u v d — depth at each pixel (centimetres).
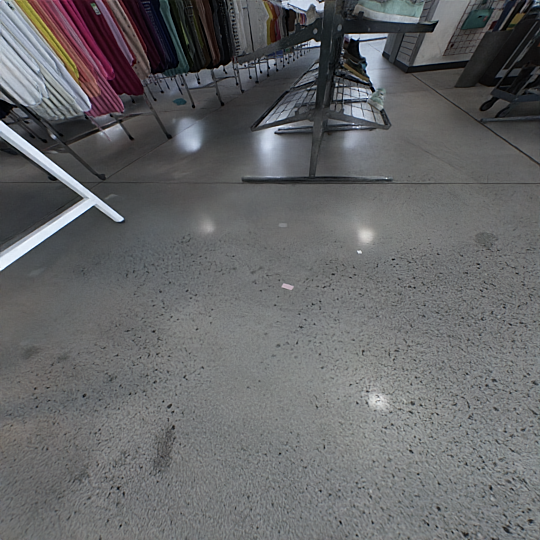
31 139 283.5
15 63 95.5
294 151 159.7
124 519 40.2
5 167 206.7
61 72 112.5
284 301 69.9
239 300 72.0
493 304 62.0
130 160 183.5
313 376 53.8
